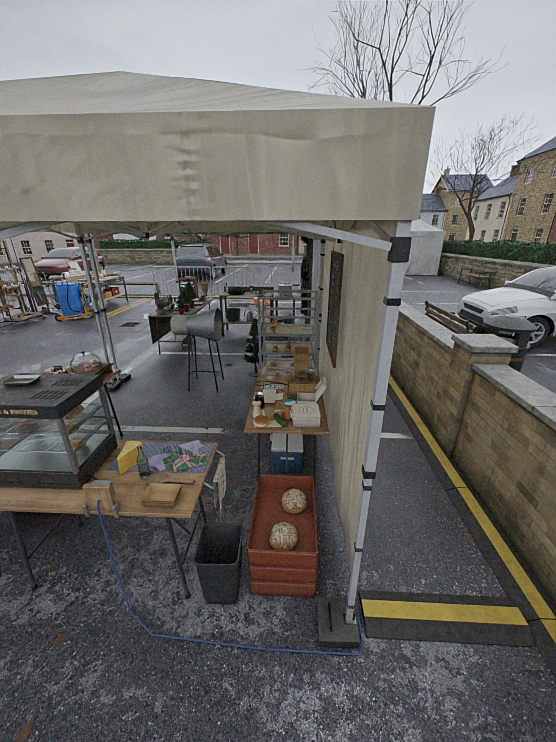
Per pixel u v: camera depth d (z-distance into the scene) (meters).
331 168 0.903
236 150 0.894
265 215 0.953
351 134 0.869
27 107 1.444
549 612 1.785
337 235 0.988
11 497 1.664
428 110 0.840
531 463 2.066
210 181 0.926
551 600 1.878
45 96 1.632
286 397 2.693
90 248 4.015
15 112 1.362
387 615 1.772
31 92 1.660
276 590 1.890
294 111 0.855
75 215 0.986
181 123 0.877
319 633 1.685
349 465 1.959
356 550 1.511
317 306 3.283
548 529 1.920
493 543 2.187
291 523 2.079
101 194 0.961
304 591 1.883
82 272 10.254
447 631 1.719
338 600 1.832
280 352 3.545
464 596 1.898
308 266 4.978
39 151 0.921
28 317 7.859
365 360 1.581
